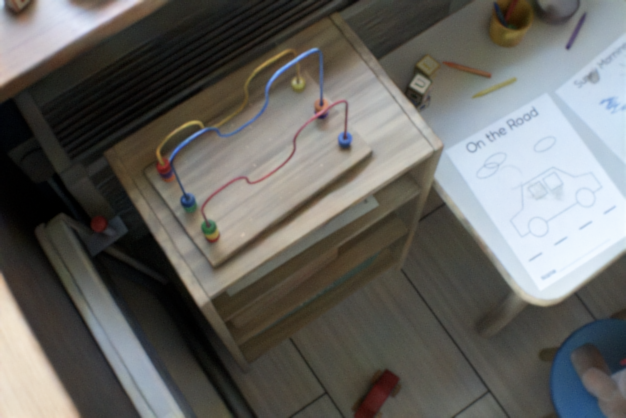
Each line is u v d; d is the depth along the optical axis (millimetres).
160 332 1527
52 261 1218
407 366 1762
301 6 1469
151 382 1157
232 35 1492
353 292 1745
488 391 1742
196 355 1661
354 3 1487
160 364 1258
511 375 1752
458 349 1772
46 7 993
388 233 1543
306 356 1772
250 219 1138
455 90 1413
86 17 987
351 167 1164
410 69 1427
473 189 1353
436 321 1792
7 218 1088
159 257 1847
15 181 1401
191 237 1133
